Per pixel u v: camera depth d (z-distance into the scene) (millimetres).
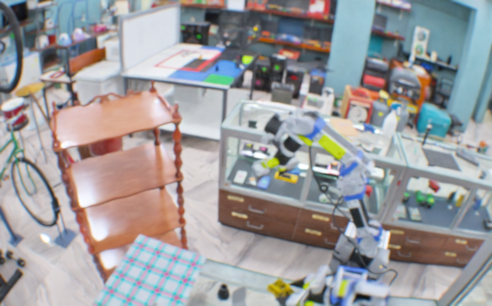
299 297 786
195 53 3897
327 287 797
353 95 4025
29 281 1688
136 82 3612
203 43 4895
